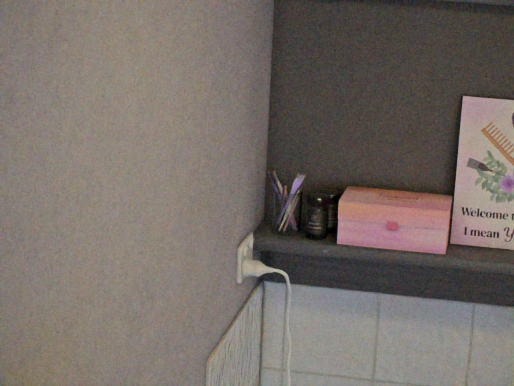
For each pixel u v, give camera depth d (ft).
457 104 9.407
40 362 5.340
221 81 8.070
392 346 9.892
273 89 9.627
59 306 5.510
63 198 5.436
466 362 9.816
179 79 7.086
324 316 9.935
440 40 9.323
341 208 9.259
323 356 10.011
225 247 8.633
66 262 5.548
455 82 9.373
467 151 9.356
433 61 9.367
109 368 6.305
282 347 10.059
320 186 9.732
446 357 9.835
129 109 6.235
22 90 4.873
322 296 9.902
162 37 6.677
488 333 9.733
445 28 9.297
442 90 9.403
